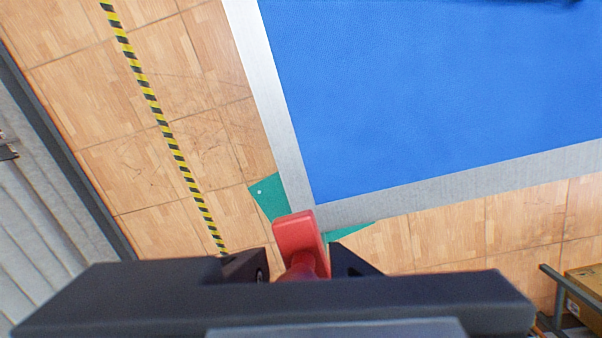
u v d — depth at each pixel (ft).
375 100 0.790
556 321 4.216
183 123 3.636
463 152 0.839
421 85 0.768
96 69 3.410
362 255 4.370
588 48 0.712
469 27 0.706
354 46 0.736
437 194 0.907
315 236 0.362
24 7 3.170
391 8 0.697
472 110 0.788
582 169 0.849
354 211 0.948
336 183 0.902
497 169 0.862
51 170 3.584
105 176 4.014
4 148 3.072
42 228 3.304
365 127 0.823
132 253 4.504
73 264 3.559
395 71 0.756
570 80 0.745
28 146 3.385
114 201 4.181
